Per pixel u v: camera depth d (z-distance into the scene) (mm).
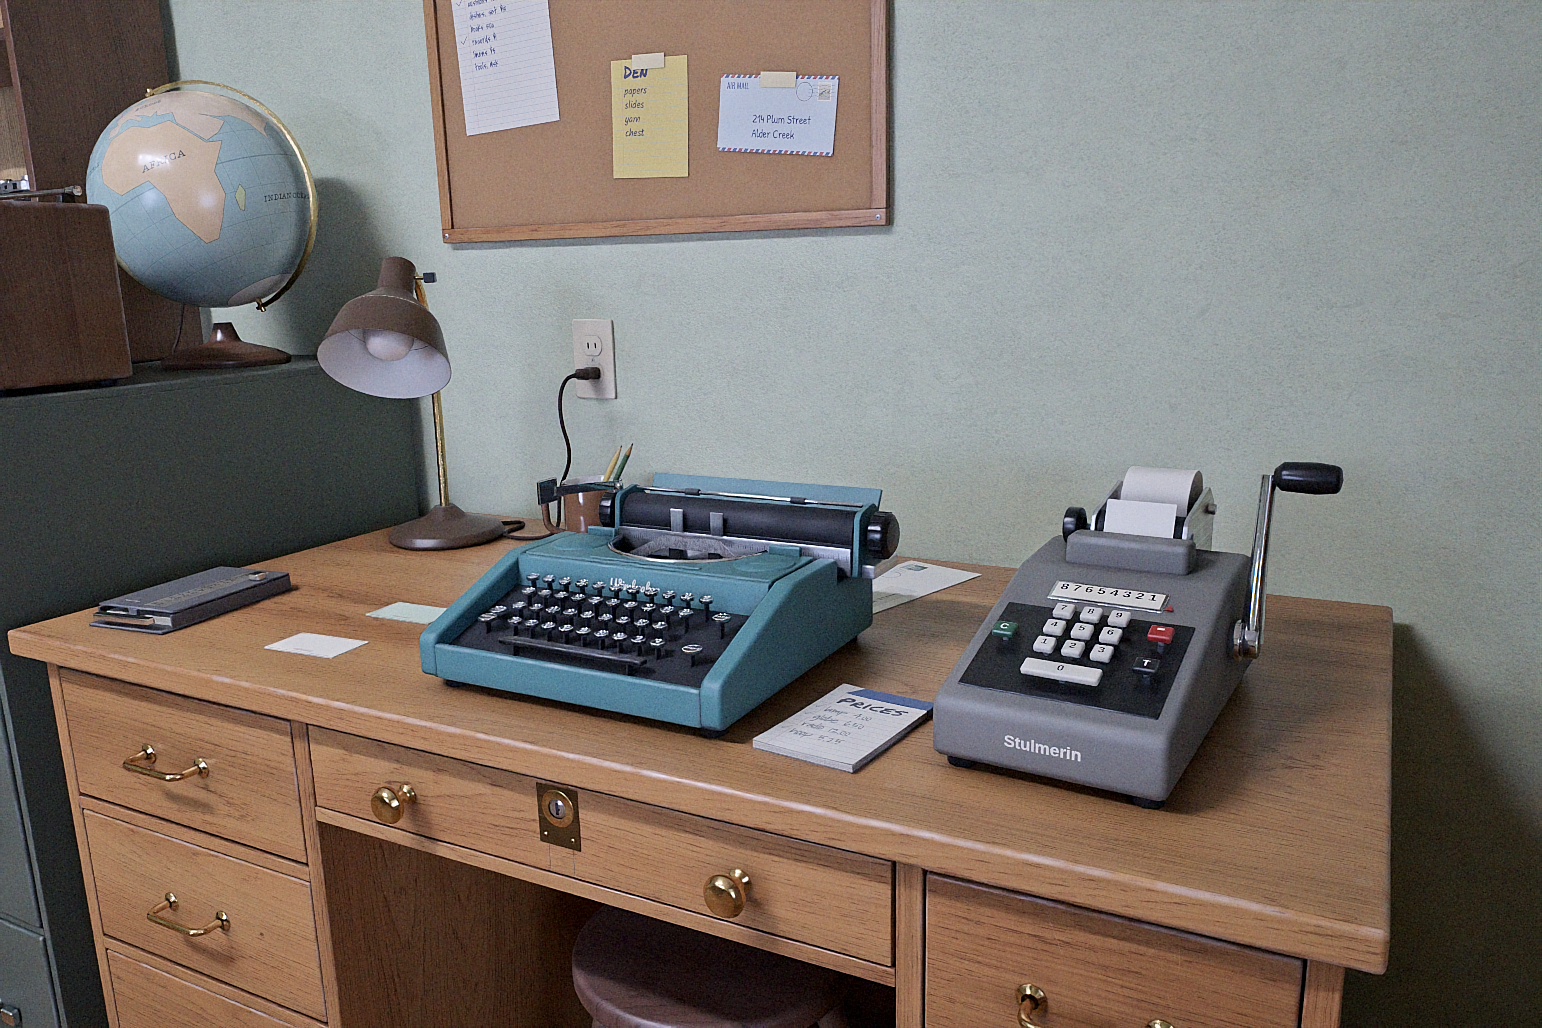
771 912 852
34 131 1735
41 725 1345
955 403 1413
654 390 1618
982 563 1440
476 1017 1317
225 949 1205
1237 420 1264
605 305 1627
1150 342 1290
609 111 1546
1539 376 1125
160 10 1928
